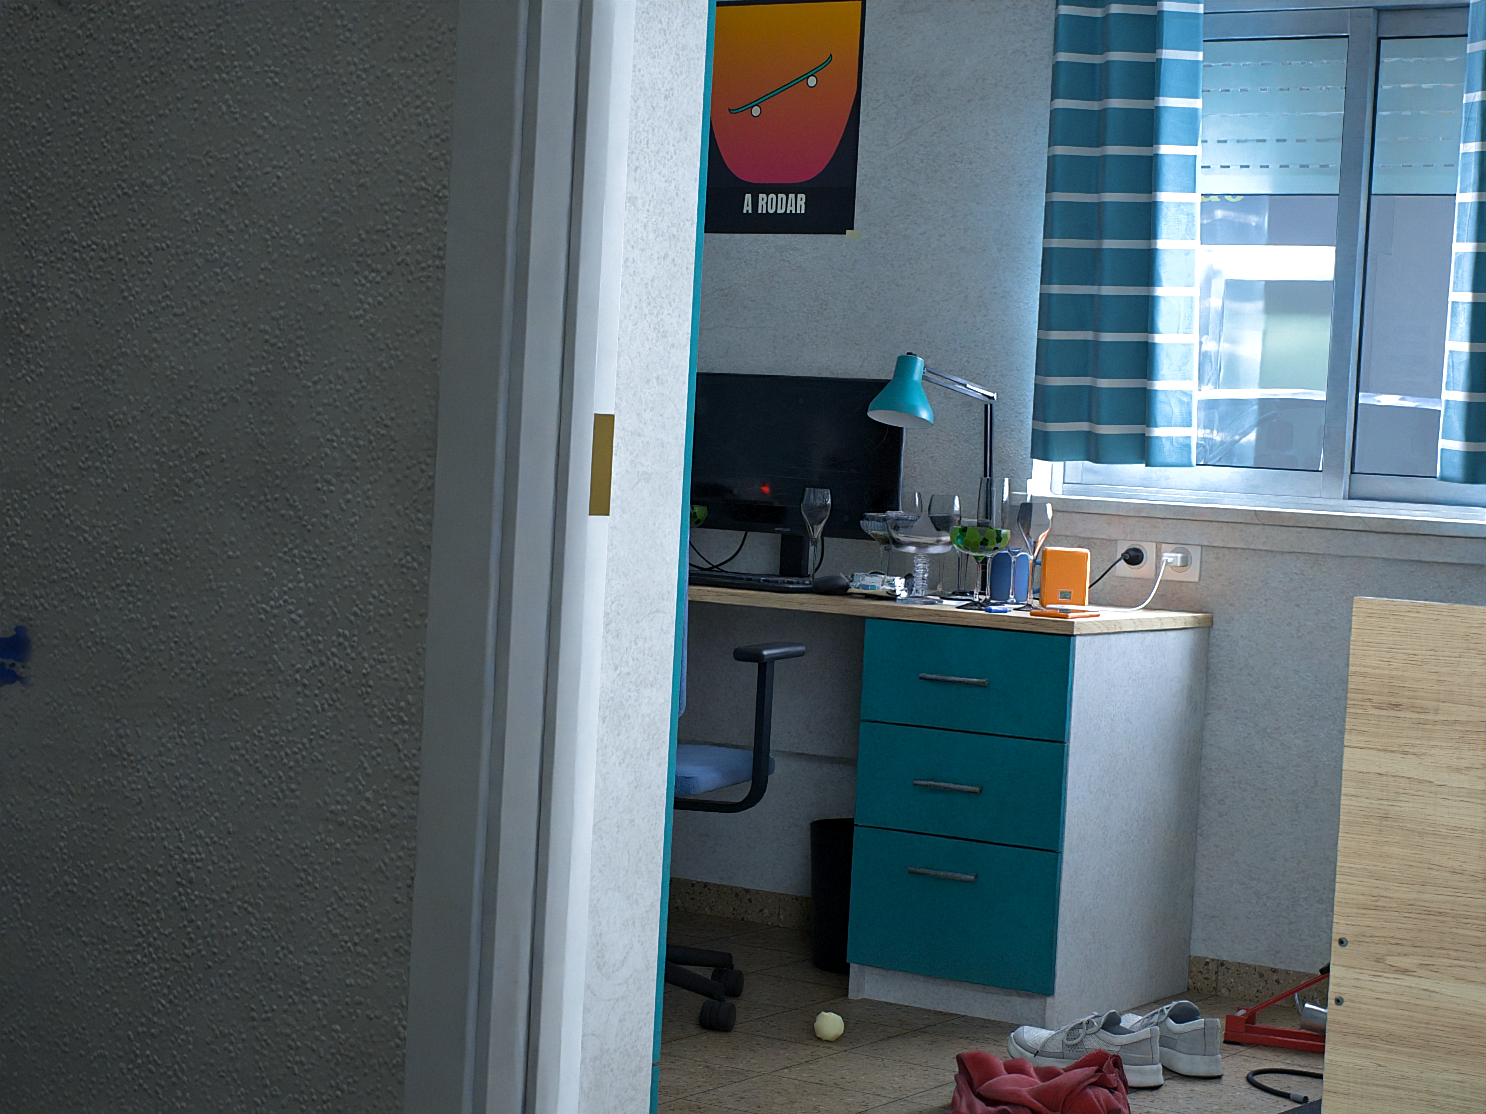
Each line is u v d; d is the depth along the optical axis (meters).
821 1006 5.340
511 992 2.236
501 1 2.195
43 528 2.470
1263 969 5.613
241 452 2.350
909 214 6.038
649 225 2.871
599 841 2.868
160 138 2.397
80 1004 2.448
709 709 6.238
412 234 2.255
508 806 2.217
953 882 5.291
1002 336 5.923
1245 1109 4.672
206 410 2.370
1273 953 5.612
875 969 5.421
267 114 2.334
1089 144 5.727
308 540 2.312
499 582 2.211
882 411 5.628
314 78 2.308
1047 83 5.867
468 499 2.213
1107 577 5.798
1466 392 5.284
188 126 2.380
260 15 2.338
